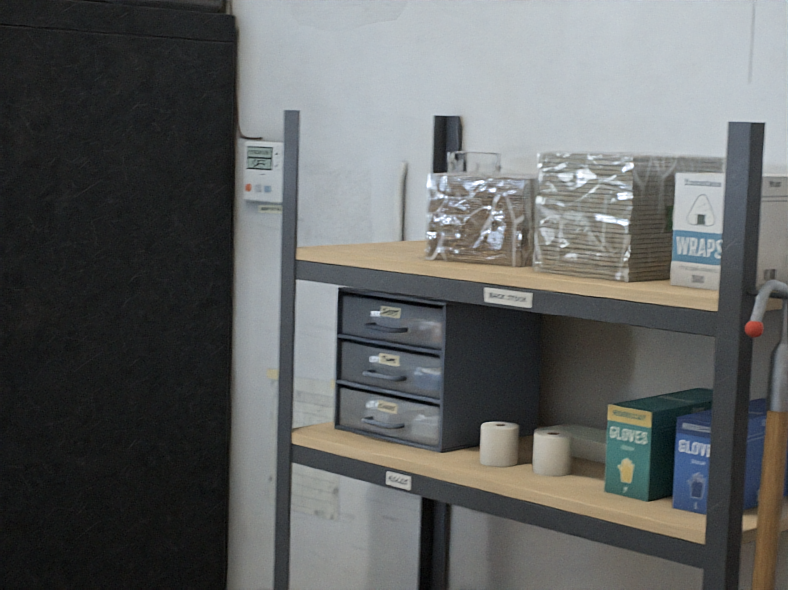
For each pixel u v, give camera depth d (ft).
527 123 8.634
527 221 7.455
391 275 7.632
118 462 9.878
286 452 8.241
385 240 9.461
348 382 8.258
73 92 9.351
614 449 7.043
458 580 9.214
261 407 10.367
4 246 9.115
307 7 9.813
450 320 7.770
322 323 9.900
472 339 7.907
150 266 9.902
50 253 9.350
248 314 10.400
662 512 6.755
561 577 8.666
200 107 10.063
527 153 8.647
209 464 10.429
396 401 8.675
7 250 9.133
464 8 8.903
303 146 9.921
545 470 7.387
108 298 9.692
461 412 7.904
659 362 8.118
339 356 8.314
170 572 10.280
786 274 6.902
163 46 9.799
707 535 6.434
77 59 9.347
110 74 9.531
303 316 10.021
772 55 7.547
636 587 8.311
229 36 10.176
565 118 8.448
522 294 7.057
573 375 8.519
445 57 9.028
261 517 10.437
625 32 8.138
